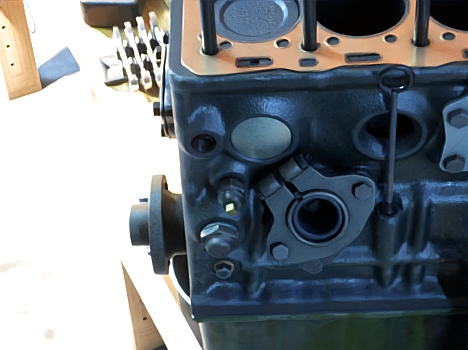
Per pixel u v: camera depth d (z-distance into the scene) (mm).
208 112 895
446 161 909
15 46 2565
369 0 941
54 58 2734
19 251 2383
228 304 999
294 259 944
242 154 919
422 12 853
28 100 2652
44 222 2428
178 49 886
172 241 1051
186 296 1606
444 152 907
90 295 2307
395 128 890
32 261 2366
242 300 1001
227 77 866
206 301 1000
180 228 1048
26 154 2549
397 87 864
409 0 906
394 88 864
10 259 2371
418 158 934
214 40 871
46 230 2414
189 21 903
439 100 882
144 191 1717
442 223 965
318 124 908
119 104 1358
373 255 977
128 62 1393
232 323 1036
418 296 995
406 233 972
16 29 2538
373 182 921
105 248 2378
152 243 1035
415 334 1052
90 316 2276
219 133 898
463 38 877
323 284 1002
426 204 948
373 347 1065
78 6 1469
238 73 866
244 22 908
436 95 883
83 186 2484
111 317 2272
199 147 910
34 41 2774
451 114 876
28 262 2365
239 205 916
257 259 979
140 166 1333
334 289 999
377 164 931
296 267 982
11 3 2492
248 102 886
